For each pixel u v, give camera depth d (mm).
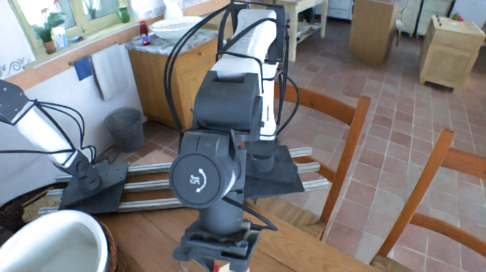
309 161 991
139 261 576
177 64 1805
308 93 909
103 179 743
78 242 578
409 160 1886
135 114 2134
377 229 1443
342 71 3180
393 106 2510
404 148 1998
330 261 562
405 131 2176
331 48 3862
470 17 3746
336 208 1592
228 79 341
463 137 2071
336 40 4189
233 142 273
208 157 242
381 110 2454
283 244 607
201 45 1951
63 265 541
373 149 2008
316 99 901
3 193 1452
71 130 1799
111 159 2035
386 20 2969
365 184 1729
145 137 2249
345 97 2663
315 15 5379
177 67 1812
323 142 2103
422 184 705
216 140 244
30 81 1425
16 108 433
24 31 1384
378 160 1906
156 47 1829
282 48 483
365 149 2013
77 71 1630
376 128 2225
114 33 1853
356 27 3292
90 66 1704
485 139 2034
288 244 606
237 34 372
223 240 299
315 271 546
